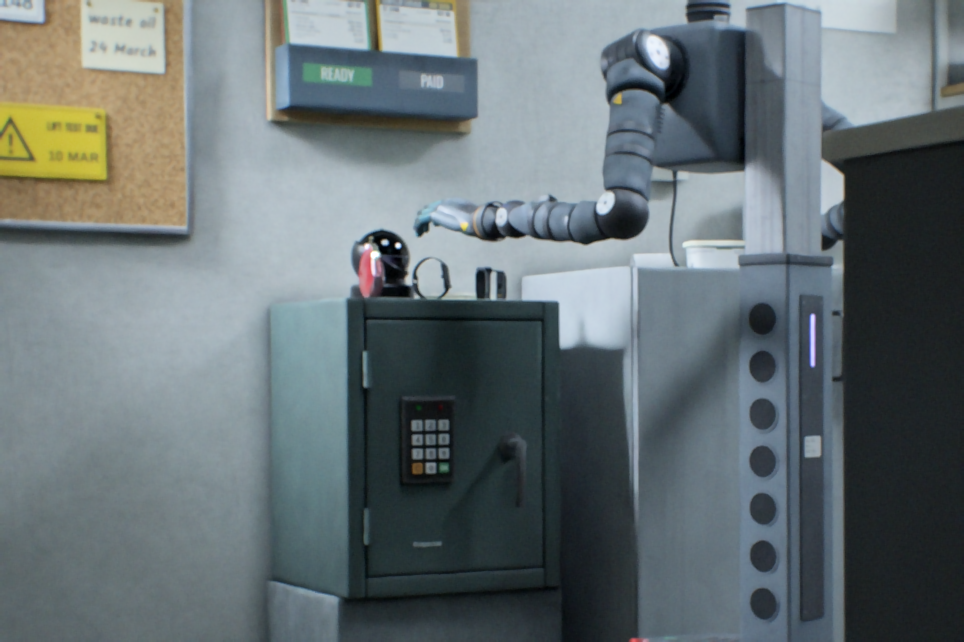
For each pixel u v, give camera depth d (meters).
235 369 3.602
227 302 3.593
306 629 3.444
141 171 3.505
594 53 3.933
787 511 3.112
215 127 3.579
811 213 3.180
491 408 3.419
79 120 3.451
